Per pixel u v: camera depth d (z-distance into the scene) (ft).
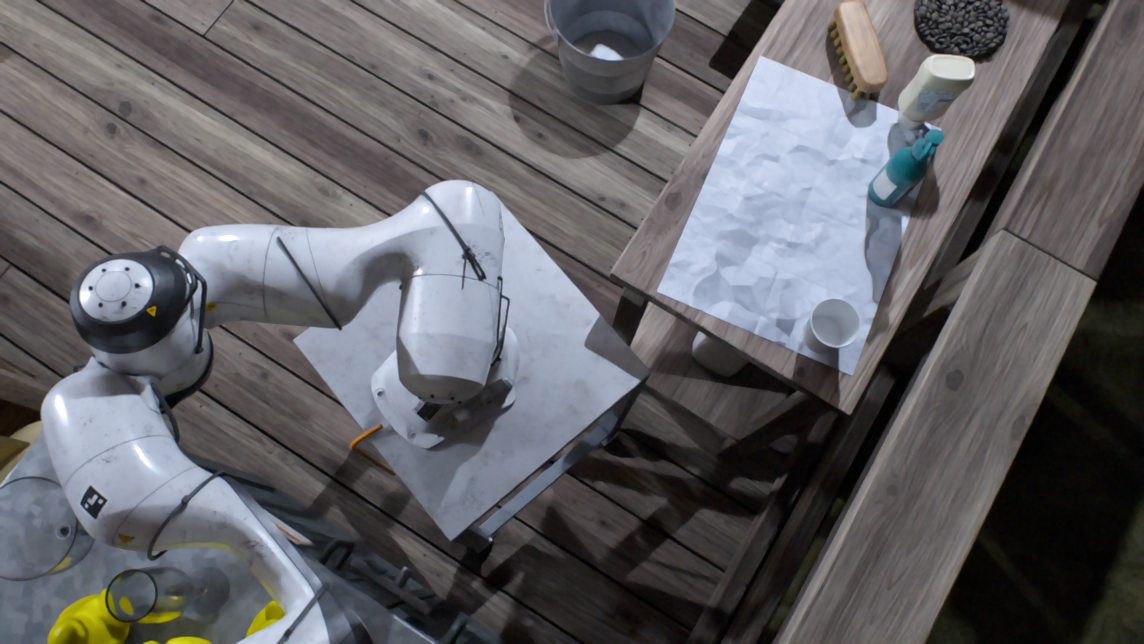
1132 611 6.458
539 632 6.289
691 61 7.546
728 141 4.438
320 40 7.519
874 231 4.327
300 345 4.394
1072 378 6.923
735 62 7.554
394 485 6.540
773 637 6.356
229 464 6.552
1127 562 6.552
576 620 6.317
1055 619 6.432
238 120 7.302
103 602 3.441
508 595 6.398
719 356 5.649
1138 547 6.584
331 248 3.172
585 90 7.215
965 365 3.606
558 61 7.516
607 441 6.367
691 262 4.261
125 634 3.491
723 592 5.798
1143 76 3.990
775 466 6.644
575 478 6.633
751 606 4.881
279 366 6.761
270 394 6.699
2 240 6.976
